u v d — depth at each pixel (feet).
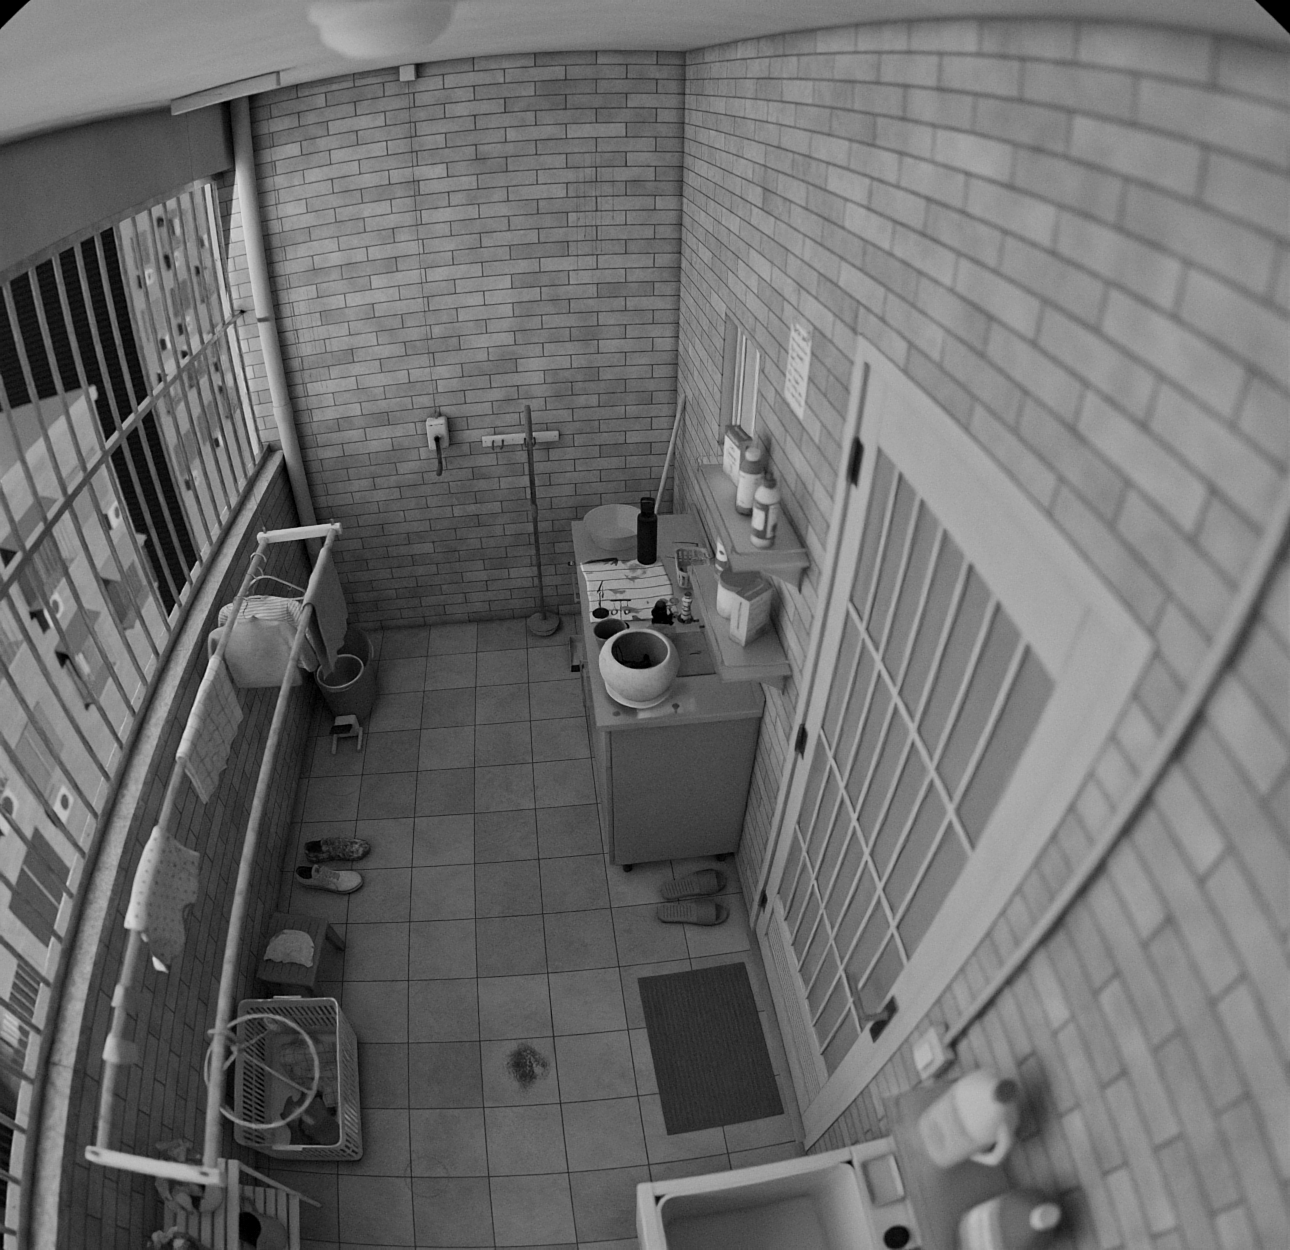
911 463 4.183
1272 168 1.305
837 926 6.027
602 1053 7.806
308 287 9.172
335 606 7.982
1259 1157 1.491
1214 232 1.639
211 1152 3.327
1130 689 2.450
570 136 8.414
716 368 8.500
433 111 7.894
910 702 4.586
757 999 8.314
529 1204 6.424
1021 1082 3.108
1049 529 2.890
